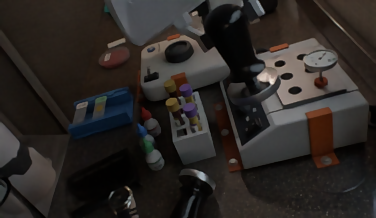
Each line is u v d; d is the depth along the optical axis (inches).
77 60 68.41
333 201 18.38
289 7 34.68
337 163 19.82
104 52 39.67
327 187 19.04
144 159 24.73
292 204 18.87
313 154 20.41
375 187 18.34
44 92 71.45
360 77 24.54
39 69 69.12
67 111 76.53
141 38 14.35
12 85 71.10
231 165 21.77
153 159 22.86
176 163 23.52
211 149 22.49
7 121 75.94
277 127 18.93
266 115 19.97
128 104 30.01
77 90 73.07
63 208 23.61
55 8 61.43
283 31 31.80
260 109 20.52
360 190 18.43
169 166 23.51
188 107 20.75
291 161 20.92
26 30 63.70
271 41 31.18
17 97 73.10
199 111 23.13
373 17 22.20
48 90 72.53
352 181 18.91
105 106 30.60
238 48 12.97
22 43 65.29
